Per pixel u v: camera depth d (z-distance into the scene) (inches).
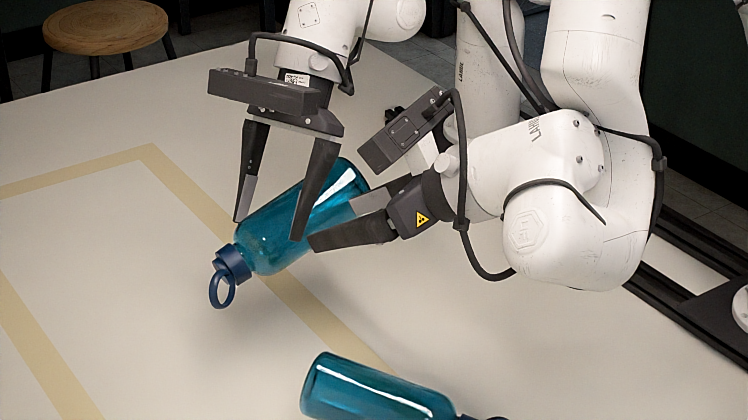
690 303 54.00
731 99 117.61
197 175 67.36
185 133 71.79
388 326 55.06
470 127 66.68
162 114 74.01
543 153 39.27
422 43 157.01
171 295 57.30
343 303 56.65
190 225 62.77
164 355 53.31
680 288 55.43
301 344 53.94
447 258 59.91
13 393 51.09
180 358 53.12
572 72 38.95
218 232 62.14
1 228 62.63
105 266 59.49
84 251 60.68
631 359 52.84
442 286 57.80
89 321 55.53
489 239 61.40
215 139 71.10
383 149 41.31
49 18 117.53
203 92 76.69
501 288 57.62
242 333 54.68
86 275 58.81
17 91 145.32
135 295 57.32
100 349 53.71
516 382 51.54
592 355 53.10
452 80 147.08
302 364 52.70
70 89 77.24
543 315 55.71
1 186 66.42
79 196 65.44
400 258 59.94
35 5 151.70
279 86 46.45
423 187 43.03
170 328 55.03
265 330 54.86
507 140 40.52
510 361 52.78
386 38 51.01
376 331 54.74
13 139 71.30
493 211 41.72
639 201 41.12
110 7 119.90
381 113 73.91
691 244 59.83
